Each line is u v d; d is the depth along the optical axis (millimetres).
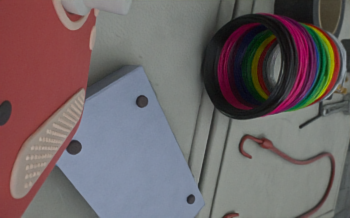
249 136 297
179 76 216
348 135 630
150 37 190
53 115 56
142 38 186
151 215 184
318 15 279
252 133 310
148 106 168
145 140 170
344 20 479
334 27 323
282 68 164
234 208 308
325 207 581
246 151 307
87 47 80
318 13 278
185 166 201
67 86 65
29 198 52
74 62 67
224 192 288
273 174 368
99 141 148
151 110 170
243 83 252
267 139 317
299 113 399
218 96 225
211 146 262
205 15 226
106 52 169
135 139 165
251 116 186
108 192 157
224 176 283
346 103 534
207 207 271
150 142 173
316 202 529
